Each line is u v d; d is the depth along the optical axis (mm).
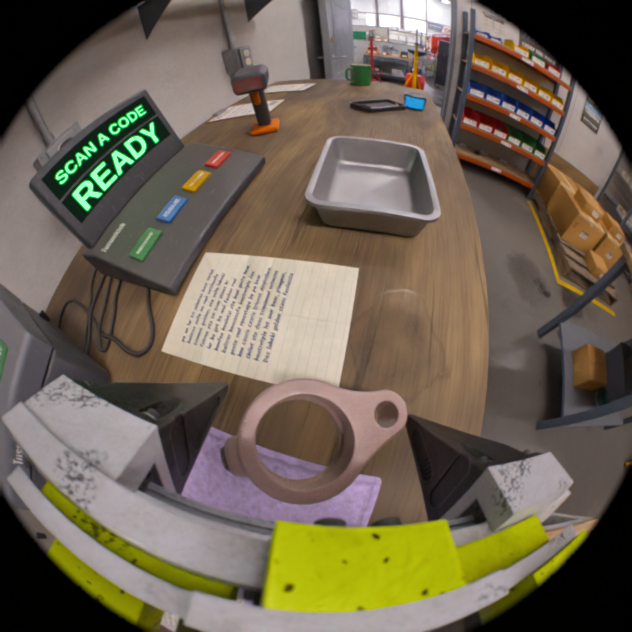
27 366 98
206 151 314
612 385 526
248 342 217
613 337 873
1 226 132
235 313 231
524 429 840
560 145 1005
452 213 270
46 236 251
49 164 124
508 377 982
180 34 252
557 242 1233
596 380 548
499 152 1579
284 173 332
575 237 1083
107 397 53
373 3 4217
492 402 945
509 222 1457
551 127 852
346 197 291
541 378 935
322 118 441
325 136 388
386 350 203
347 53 1100
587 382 589
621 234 670
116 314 250
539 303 1133
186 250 248
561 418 644
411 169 302
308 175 324
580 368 660
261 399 100
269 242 268
